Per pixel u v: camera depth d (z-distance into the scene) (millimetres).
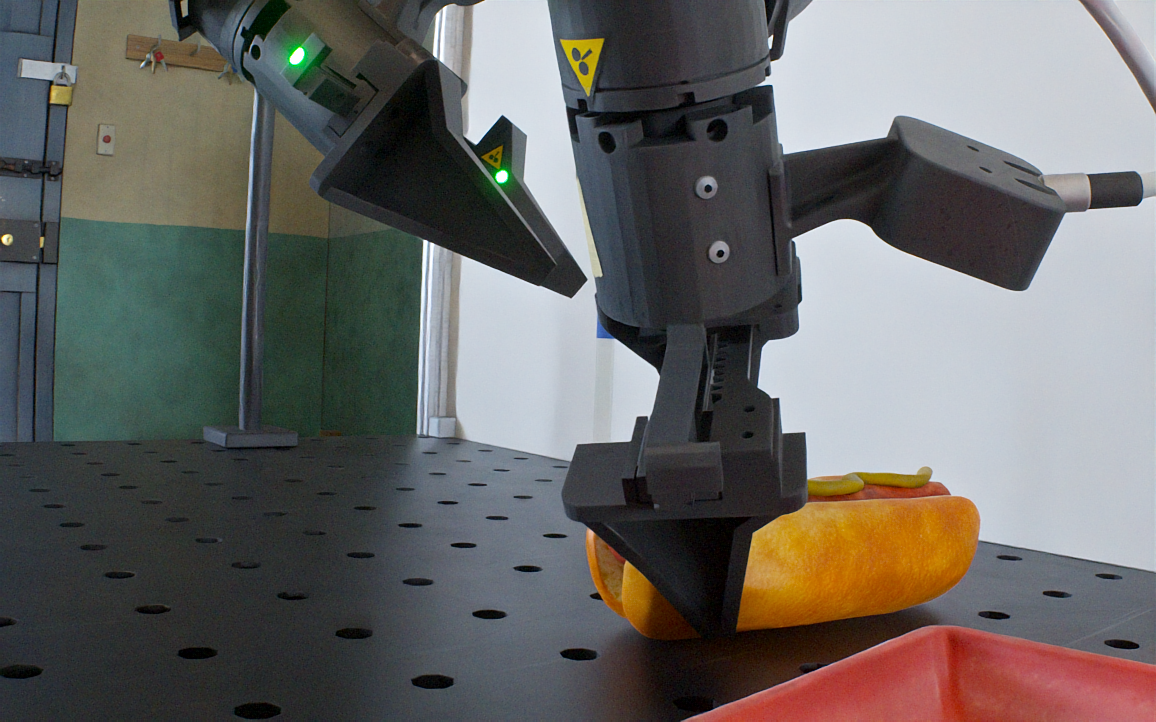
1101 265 463
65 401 2177
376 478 655
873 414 568
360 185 363
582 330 778
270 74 389
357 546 449
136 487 568
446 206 362
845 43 585
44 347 2140
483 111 897
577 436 781
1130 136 450
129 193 2245
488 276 884
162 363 2311
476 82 908
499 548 462
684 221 265
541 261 358
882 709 214
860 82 577
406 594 372
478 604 364
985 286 513
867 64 573
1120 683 207
